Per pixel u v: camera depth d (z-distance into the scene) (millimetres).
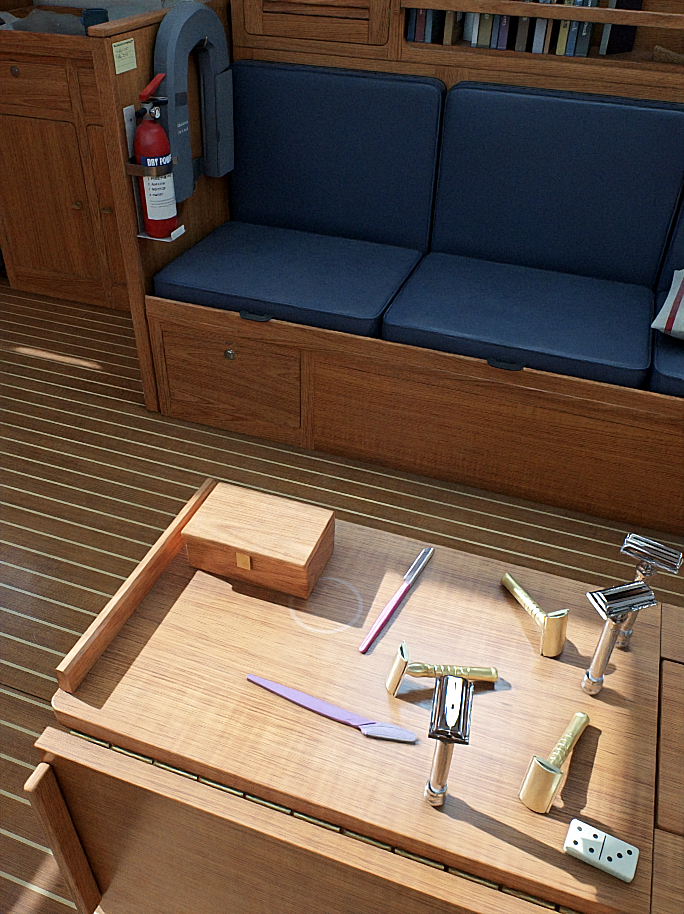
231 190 2327
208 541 709
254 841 581
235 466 2056
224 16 2104
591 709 631
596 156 1922
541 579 747
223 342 2011
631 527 1899
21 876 1209
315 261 2089
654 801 570
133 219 1903
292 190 2248
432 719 492
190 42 1856
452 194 2104
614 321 1857
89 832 687
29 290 2852
